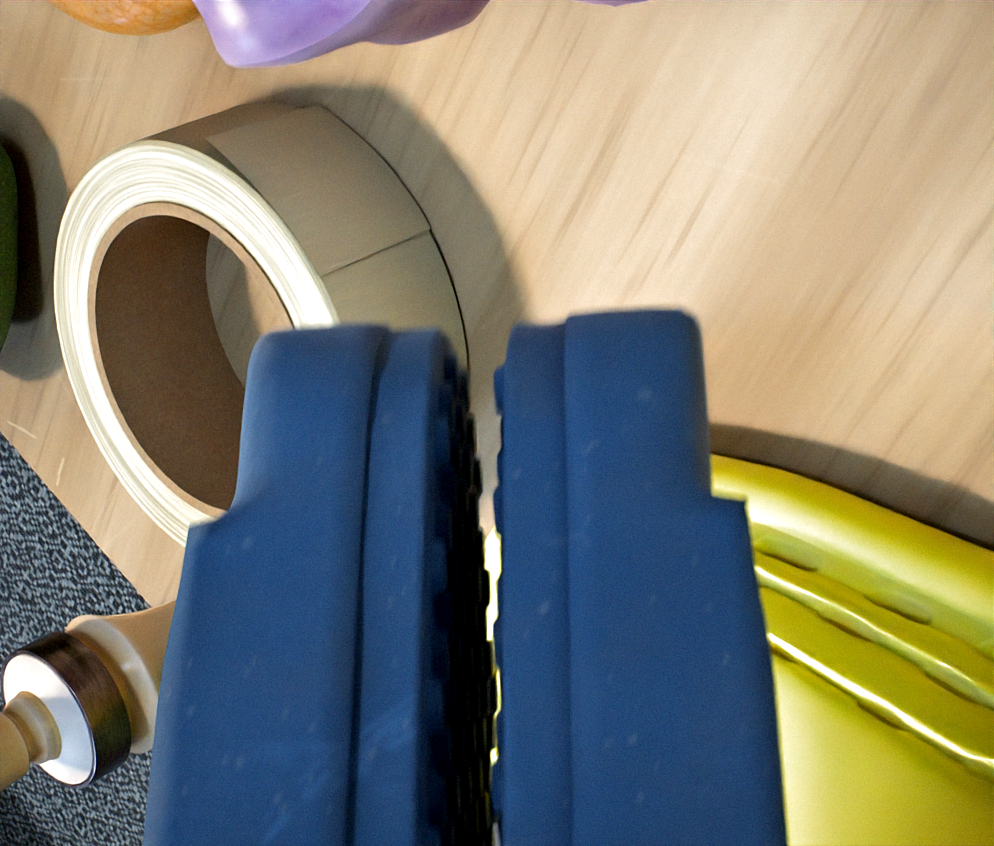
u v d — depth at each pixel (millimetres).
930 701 356
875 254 393
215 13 324
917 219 384
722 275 419
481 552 137
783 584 387
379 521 110
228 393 529
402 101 461
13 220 558
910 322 393
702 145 411
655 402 113
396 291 458
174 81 510
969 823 329
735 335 422
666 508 108
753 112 400
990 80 364
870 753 350
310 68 477
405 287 460
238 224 456
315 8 317
